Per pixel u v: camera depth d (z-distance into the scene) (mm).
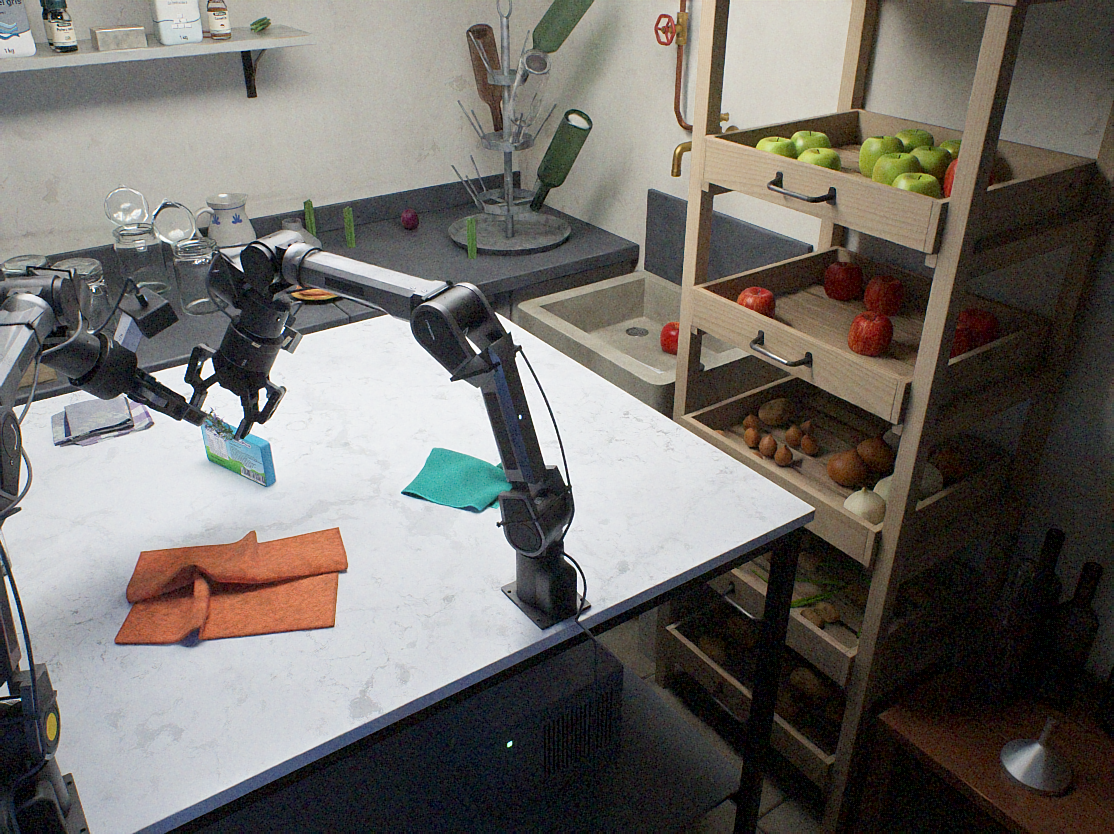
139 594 1277
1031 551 1875
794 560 1527
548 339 2289
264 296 1287
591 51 2534
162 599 1286
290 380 1857
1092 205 1555
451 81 2732
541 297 2416
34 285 1093
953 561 1994
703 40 1626
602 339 2472
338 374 1880
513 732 1660
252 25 2246
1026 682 1810
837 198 1476
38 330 1049
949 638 1902
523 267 2432
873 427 2043
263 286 1249
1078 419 1719
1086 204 1563
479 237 2629
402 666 1183
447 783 1816
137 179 2352
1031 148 1613
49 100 2176
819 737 2025
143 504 1488
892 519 1586
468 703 1699
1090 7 1509
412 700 1136
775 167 1560
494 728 1639
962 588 1918
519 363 1924
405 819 1746
